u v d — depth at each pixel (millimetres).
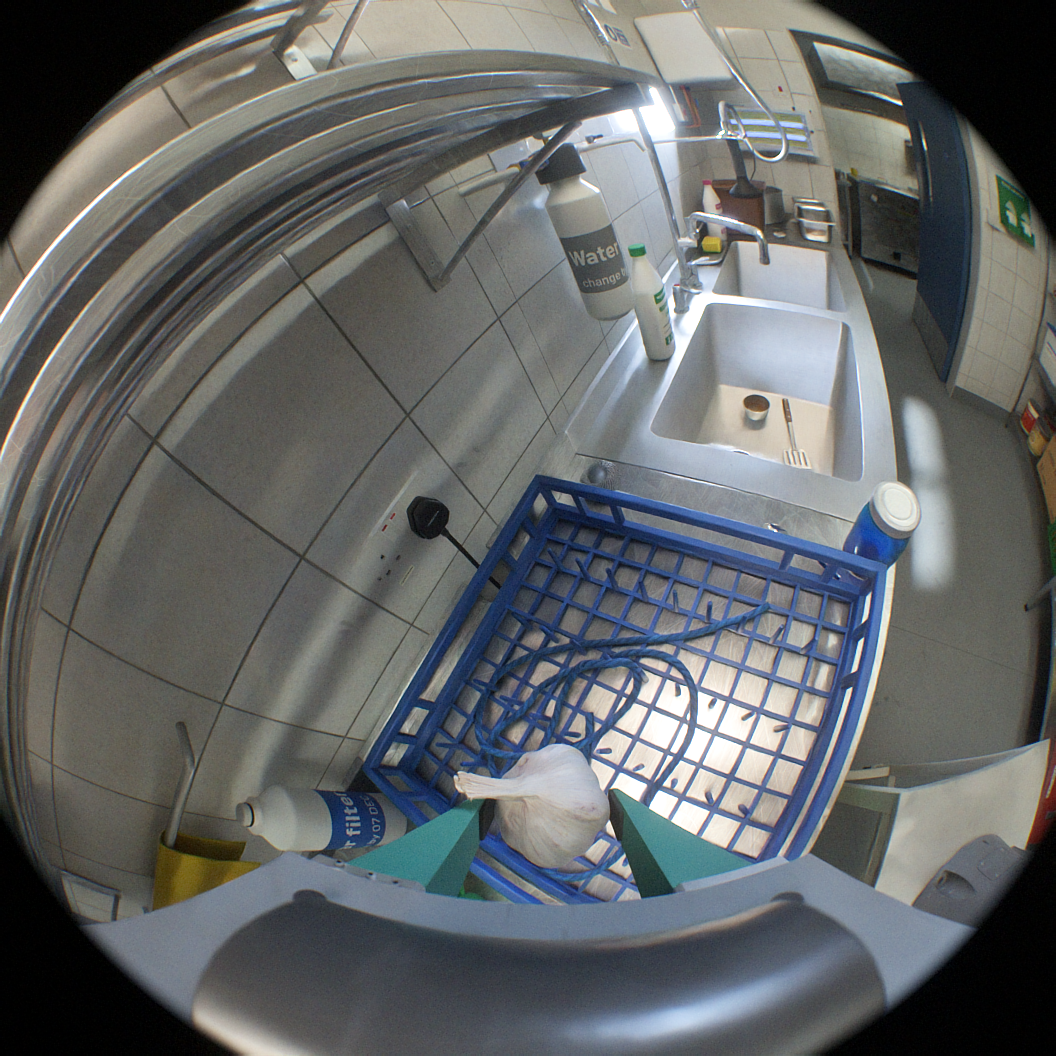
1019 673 425
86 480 137
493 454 551
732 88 612
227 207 58
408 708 448
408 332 379
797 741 323
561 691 458
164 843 159
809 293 994
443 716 510
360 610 432
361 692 458
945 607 809
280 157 60
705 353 893
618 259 463
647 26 335
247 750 320
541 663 512
